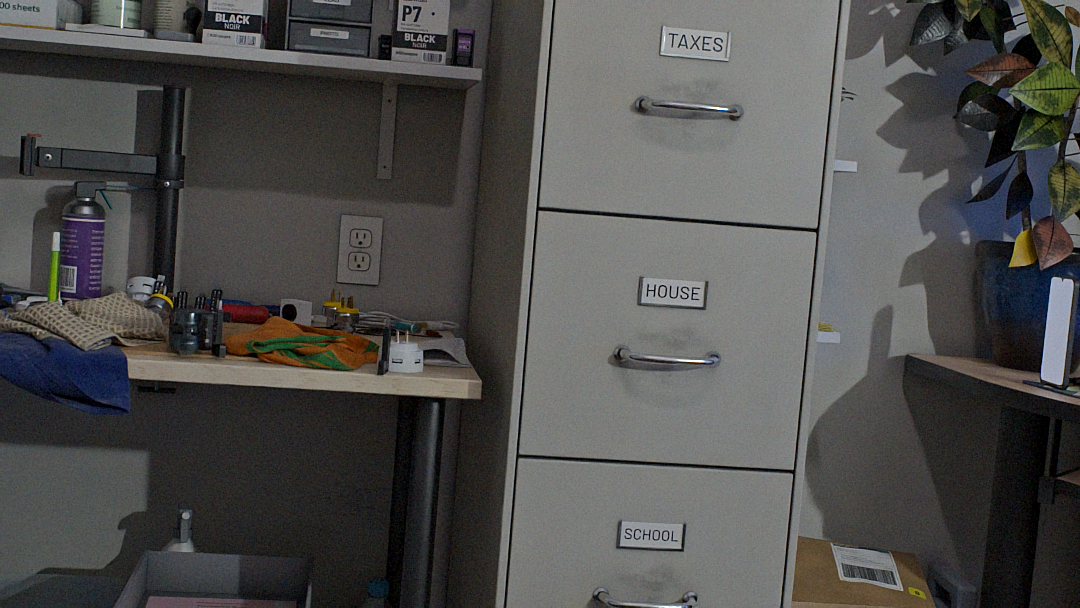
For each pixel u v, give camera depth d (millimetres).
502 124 2082
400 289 2412
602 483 1773
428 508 1864
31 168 2174
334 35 2135
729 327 1773
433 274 2416
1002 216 2525
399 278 2410
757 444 1792
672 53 1731
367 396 2422
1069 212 2253
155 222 2289
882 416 2534
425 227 2407
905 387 2534
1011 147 2351
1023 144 2242
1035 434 2258
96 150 2332
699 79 1740
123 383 1752
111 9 2220
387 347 1809
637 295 1756
